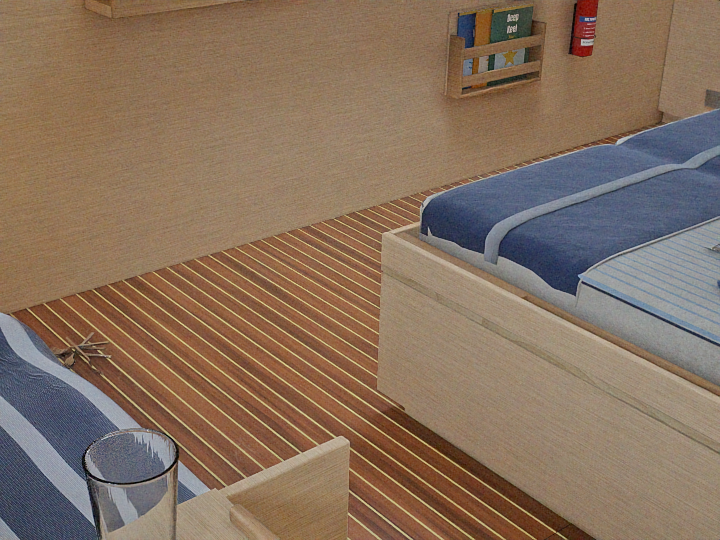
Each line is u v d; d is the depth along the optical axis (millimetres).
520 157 4260
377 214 3756
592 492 2112
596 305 2052
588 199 2370
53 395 1568
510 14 3856
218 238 3420
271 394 2681
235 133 3317
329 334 2967
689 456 1896
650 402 1934
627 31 4420
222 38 3164
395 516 2262
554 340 2083
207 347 2885
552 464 2181
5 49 2752
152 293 3164
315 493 1122
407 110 3762
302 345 2908
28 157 2899
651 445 1959
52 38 2824
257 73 3290
